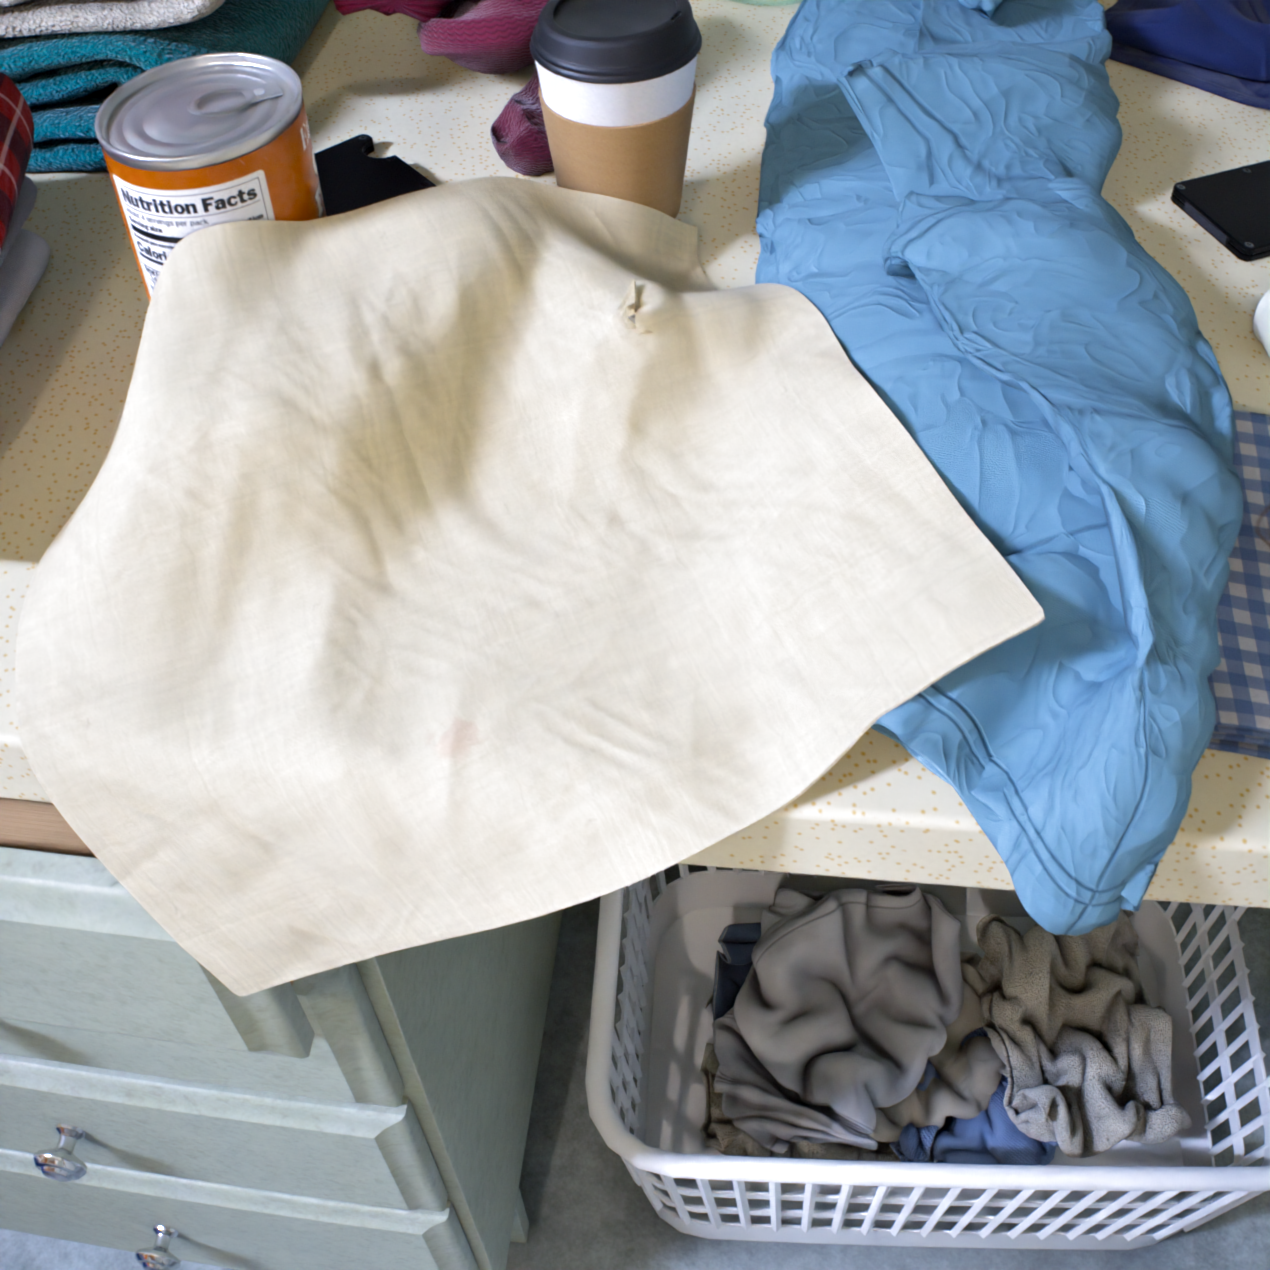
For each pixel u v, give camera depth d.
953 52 0.575
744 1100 1.190
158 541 0.466
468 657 0.466
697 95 0.690
